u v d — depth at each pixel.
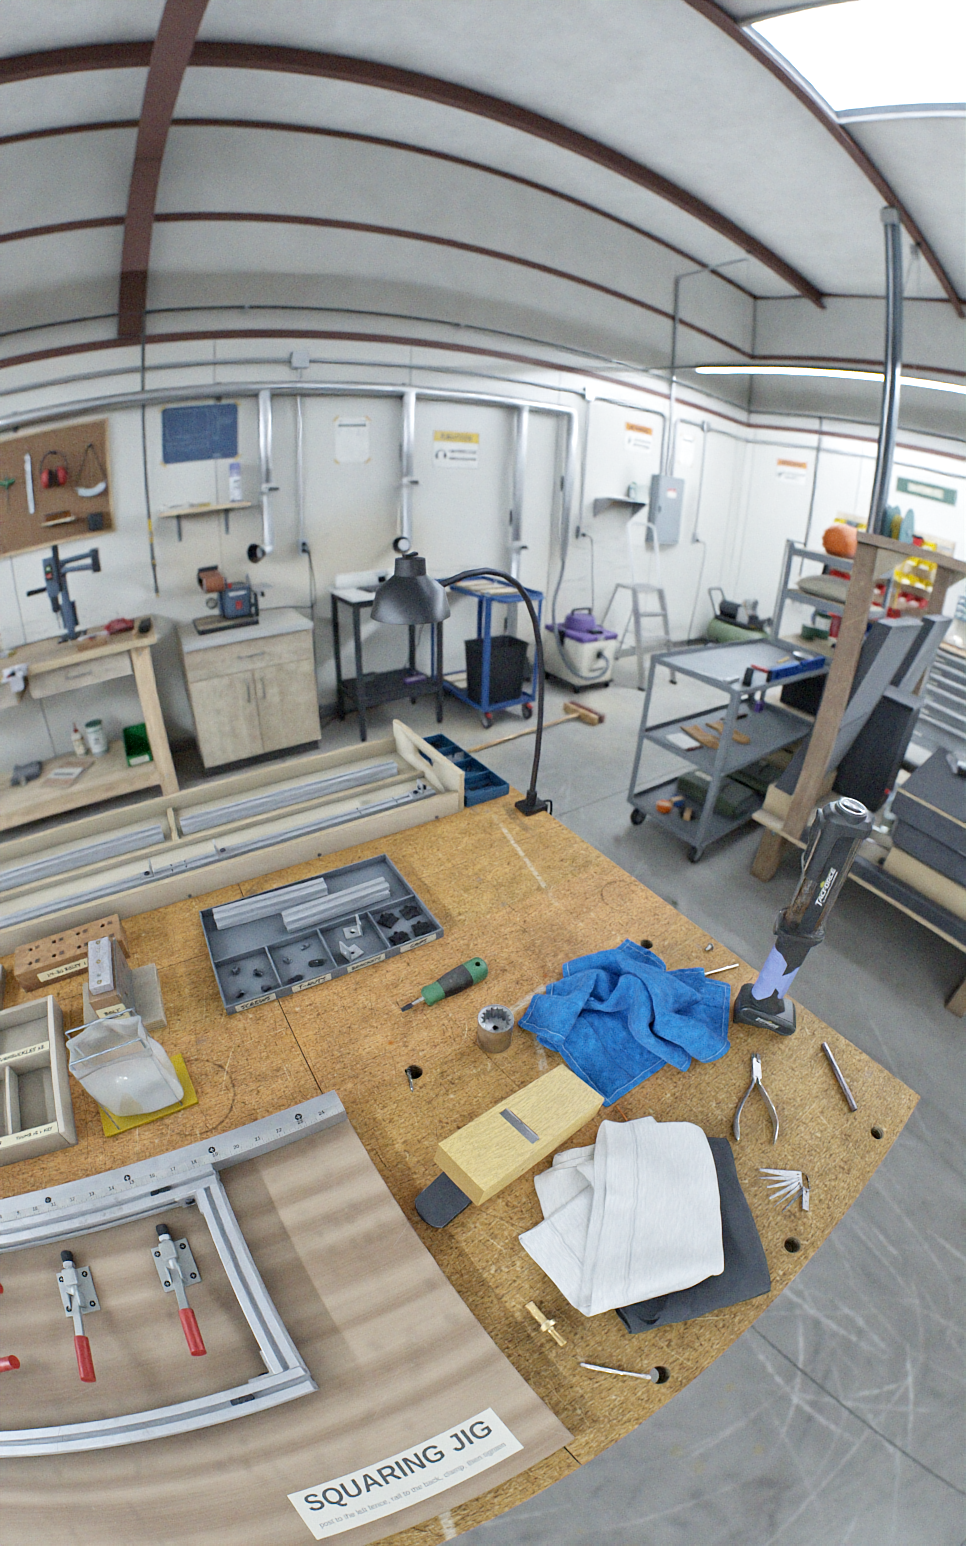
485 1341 0.337
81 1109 0.497
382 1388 0.289
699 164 1.915
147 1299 0.318
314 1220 0.431
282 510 2.930
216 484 2.640
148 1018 0.617
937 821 1.603
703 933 0.837
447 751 1.316
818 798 2.348
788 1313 0.838
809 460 4.329
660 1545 0.359
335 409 2.795
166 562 2.679
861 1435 0.483
